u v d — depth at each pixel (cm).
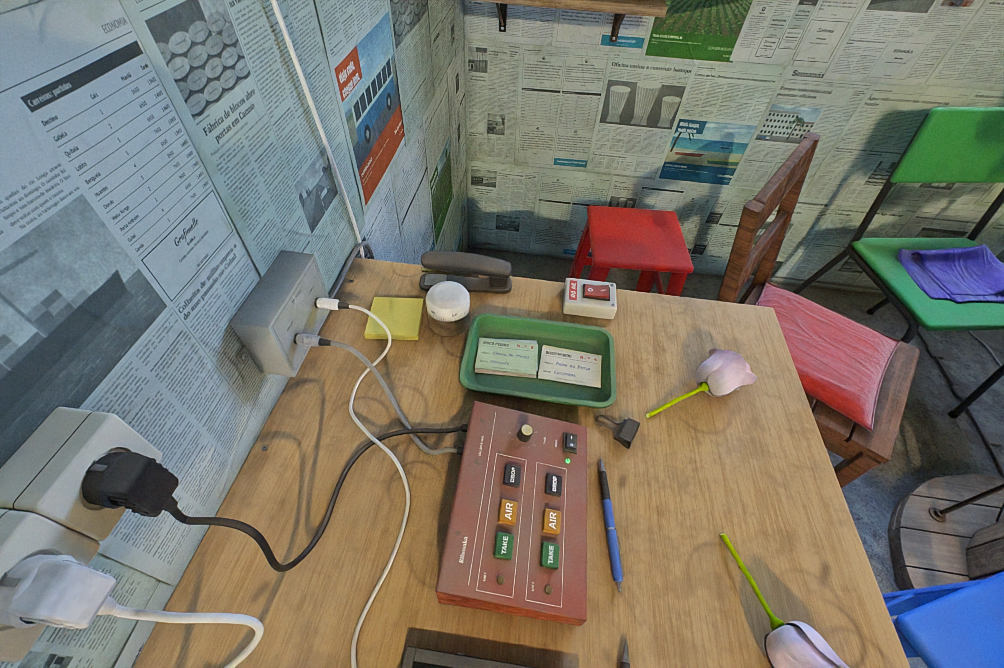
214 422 46.6
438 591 40.2
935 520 128.7
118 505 31.0
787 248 184.9
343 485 51.5
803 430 58.8
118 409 35.4
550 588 42.0
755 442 57.4
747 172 163.4
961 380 167.6
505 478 47.3
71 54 29.1
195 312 42.2
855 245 146.5
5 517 26.2
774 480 54.2
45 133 28.1
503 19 137.5
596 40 138.8
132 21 32.9
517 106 156.3
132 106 33.6
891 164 155.5
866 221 142.8
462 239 187.8
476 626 43.3
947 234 172.0
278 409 57.4
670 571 47.2
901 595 103.3
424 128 110.2
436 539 48.1
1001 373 141.7
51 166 28.7
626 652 41.9
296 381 60.2
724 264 194.7
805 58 135.8
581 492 48.7
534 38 140.4
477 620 43.6
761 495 52.9
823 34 131.0
